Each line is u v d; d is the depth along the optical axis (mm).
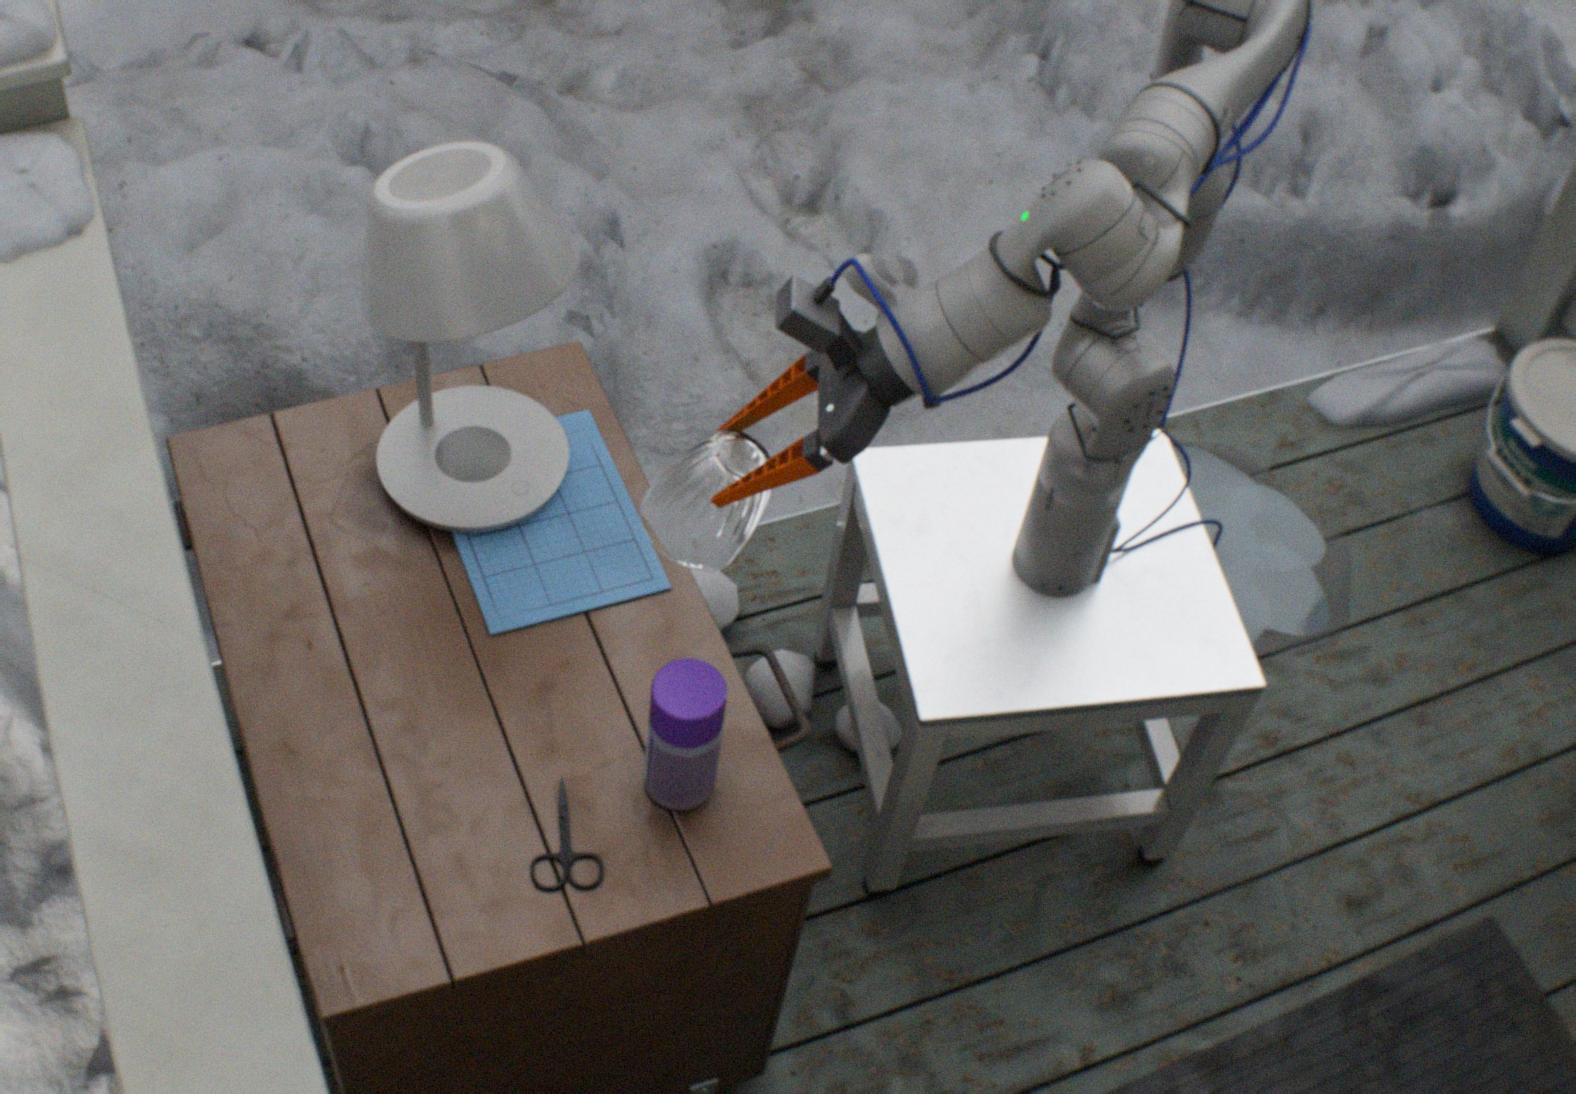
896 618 1825
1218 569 1873
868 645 2276
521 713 1586
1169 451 1984
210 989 967
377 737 1566
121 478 1209
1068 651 1800
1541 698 2227
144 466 1217
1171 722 2202
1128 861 2072
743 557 2367
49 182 1394
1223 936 2005
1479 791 2133
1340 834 2094
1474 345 2631
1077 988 1964
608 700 1597
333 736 1566
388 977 1416
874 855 1978
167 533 1179
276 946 985
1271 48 1275
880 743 2017
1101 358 1623
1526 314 2611
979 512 1920
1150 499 1937
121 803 1043
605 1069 1701
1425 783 2142
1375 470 2491
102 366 1279
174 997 962
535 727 1577
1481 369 2595
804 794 2131
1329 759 2166
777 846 1502
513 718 1582
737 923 1539
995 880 2055
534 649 1632
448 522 1702
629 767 1551
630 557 1699
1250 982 1966
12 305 1320
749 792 1536
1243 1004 1954
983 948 1997
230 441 1791
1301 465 2494
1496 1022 1918
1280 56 1293
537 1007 1535
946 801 2126
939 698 1761
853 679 2075
